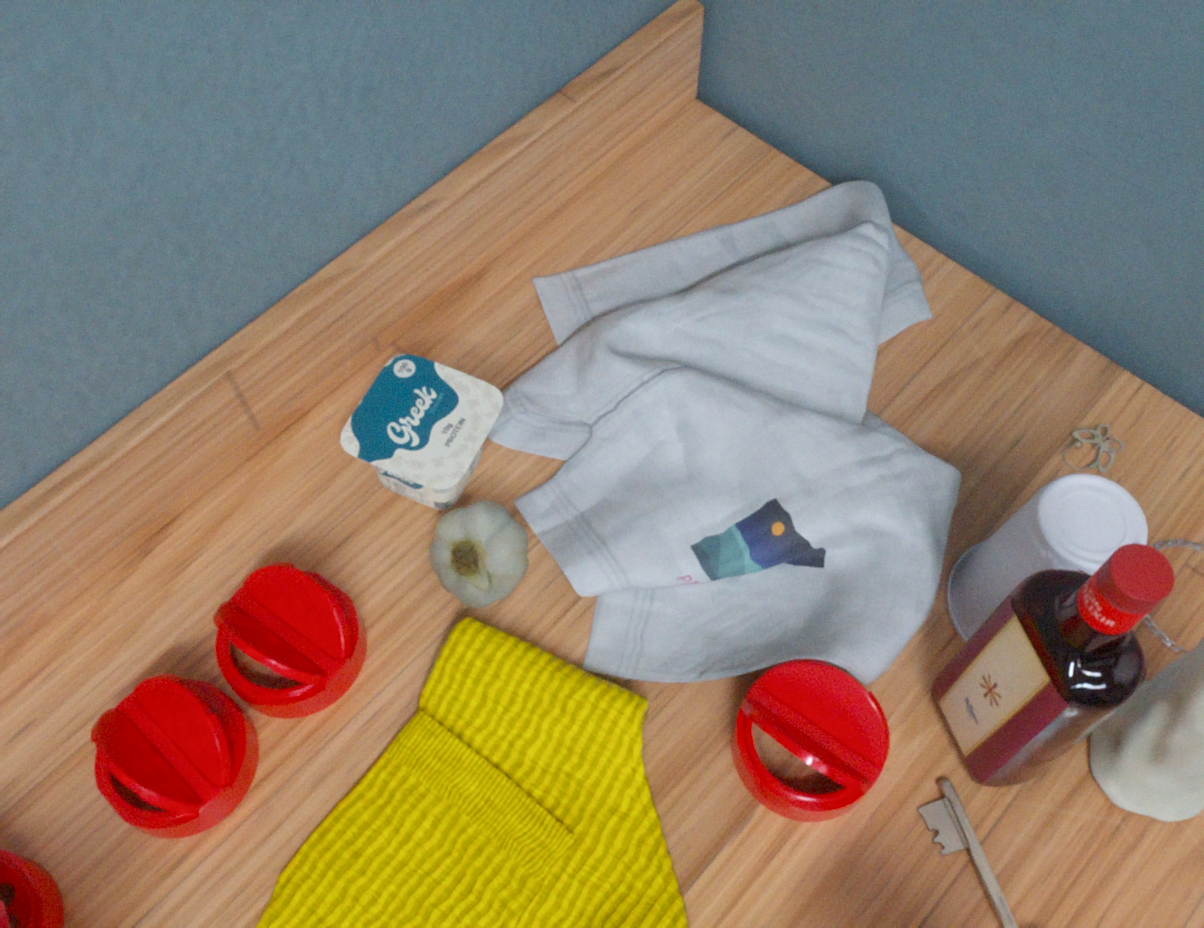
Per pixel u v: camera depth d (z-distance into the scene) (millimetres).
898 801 490
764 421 544
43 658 525
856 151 656
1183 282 556
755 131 708
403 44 504
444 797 483
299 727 508
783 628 518
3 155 388
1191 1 462
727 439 550
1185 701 421
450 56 533
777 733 460
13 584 499
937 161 617
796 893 472
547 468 574
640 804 485
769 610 529
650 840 477
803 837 483
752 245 643
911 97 600
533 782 490
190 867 478
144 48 405
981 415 588
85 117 404
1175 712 431
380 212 565
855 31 597
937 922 466
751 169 675
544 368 590
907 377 600
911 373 601
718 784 494
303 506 564
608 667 517
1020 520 471
